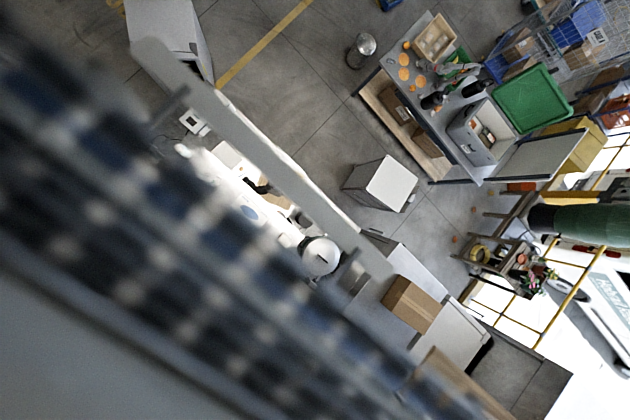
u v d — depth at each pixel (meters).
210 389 0.485
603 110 3.586
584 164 3.566
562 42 2.890
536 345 2.824
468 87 2.545
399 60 2.422
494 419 1.155
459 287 3.877
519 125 2.493
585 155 3.578
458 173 3.729
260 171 0.871
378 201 2.519
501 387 1.910
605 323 4.808
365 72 3.244
